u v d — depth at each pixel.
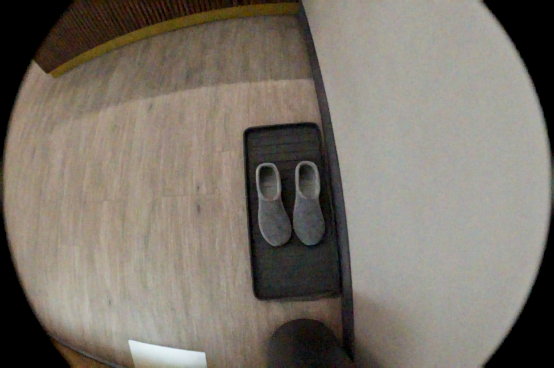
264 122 0.836
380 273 0.397
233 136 0.824
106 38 0.906
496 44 0.100
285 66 0.907
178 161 0.804
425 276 0.247
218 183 0.779
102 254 0.714
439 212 0.225
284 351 0.431
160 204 0.764
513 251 0.111
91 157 0.823
